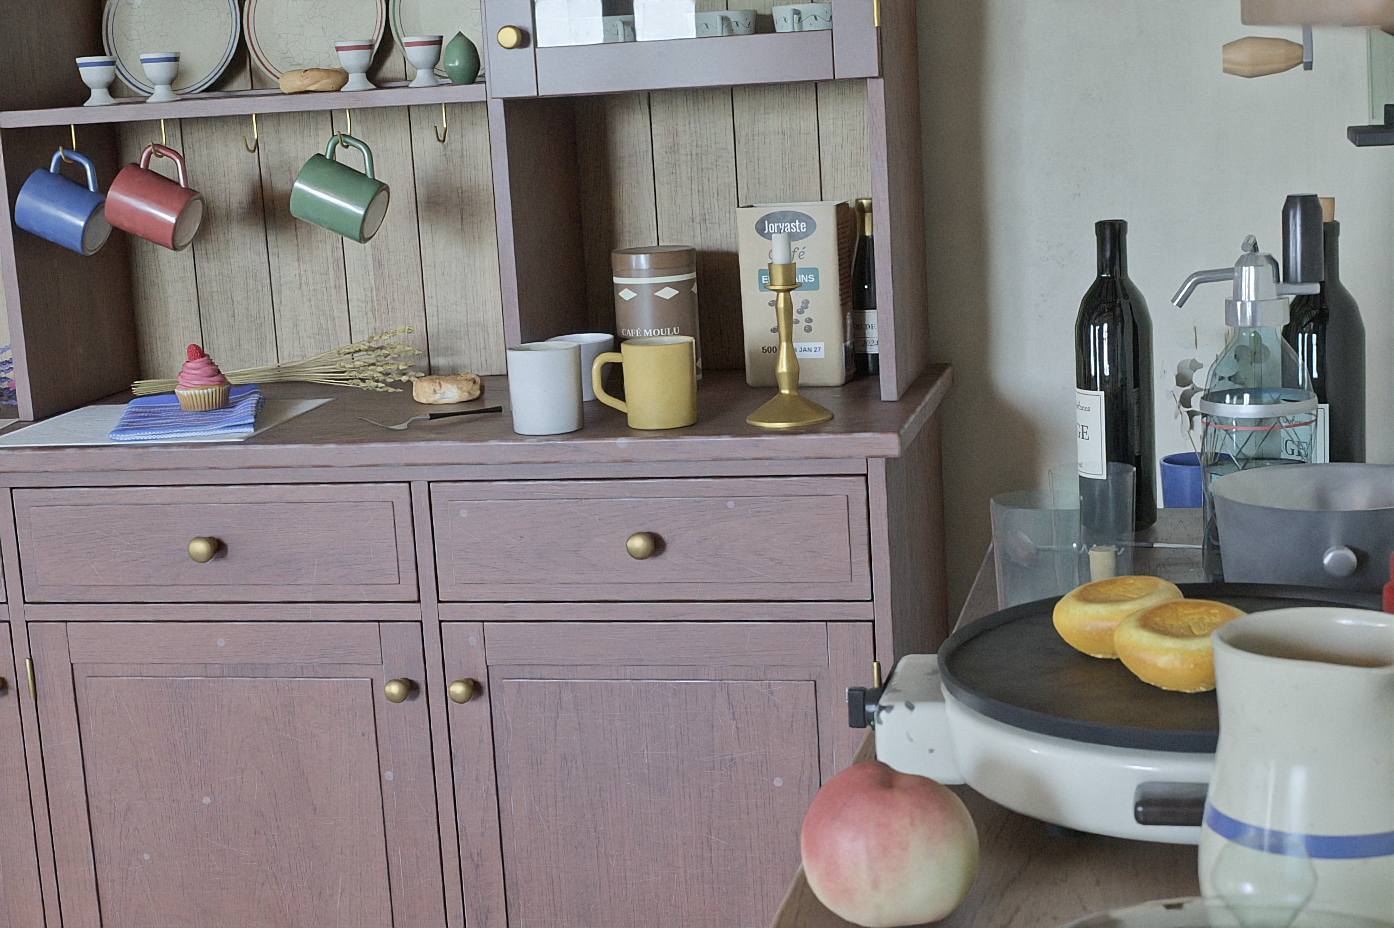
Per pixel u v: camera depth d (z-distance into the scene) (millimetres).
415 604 2510
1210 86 2687
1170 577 1975
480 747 2526
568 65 2514
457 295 2927
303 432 2561
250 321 2999
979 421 2828
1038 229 2765
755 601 2426
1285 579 1529
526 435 2447
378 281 2947
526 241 2638
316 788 2584
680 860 2500
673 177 2832
